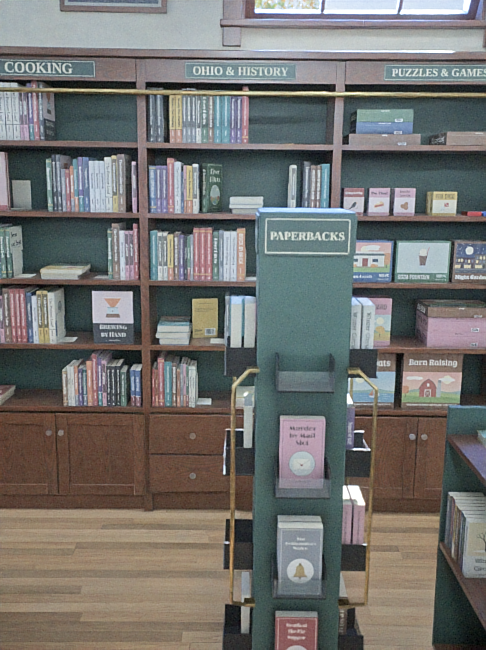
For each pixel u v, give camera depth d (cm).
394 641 251.9
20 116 310.7
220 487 342.1
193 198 316.8
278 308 157.1
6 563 299.7
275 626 171.1
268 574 170.9
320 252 154.0
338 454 164.4
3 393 340.9
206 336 347.4
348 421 168.6
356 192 317.0
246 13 333.6
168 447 337.8
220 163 340.0
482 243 322.3
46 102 315.7
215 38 329.5
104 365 333.0
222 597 276.4
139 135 309.3
